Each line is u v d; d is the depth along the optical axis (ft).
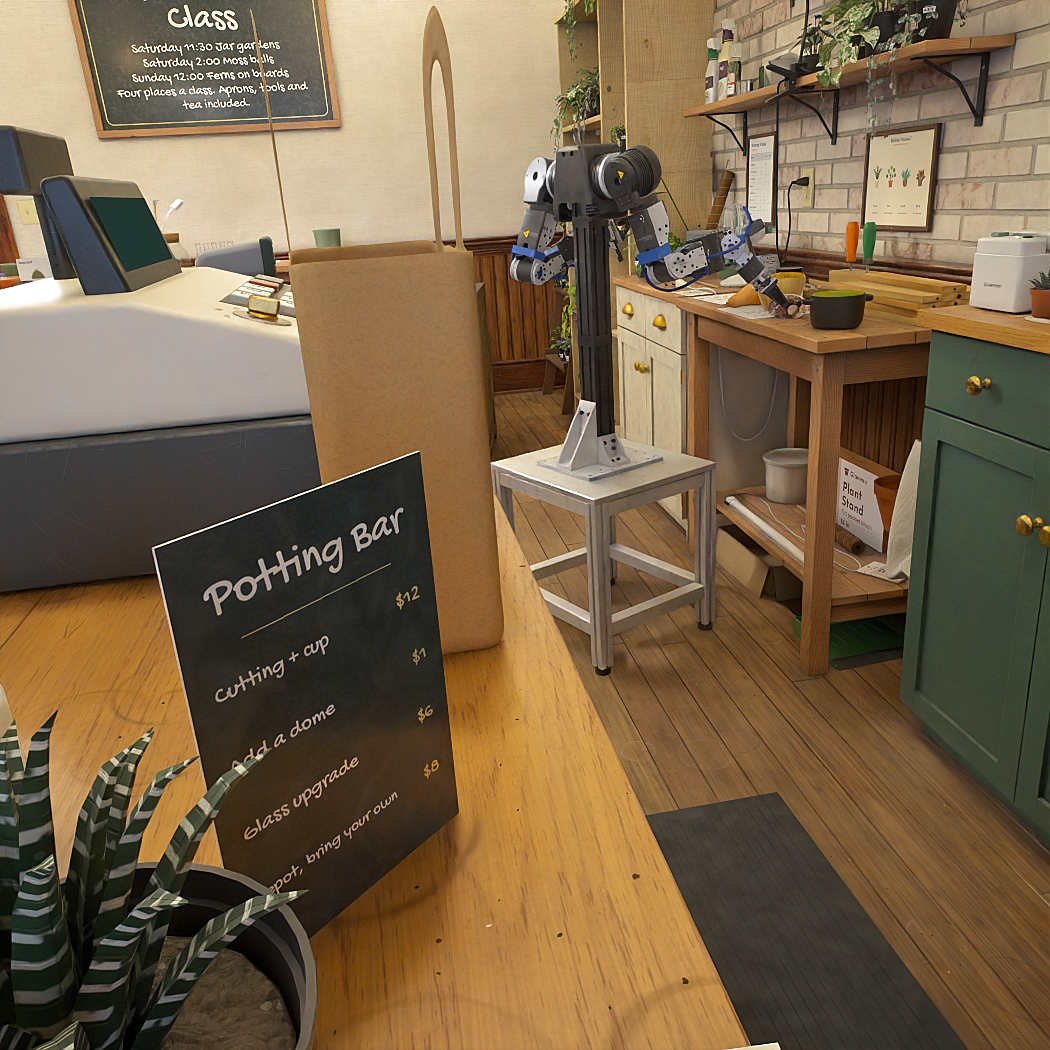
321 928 1.030
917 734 6.443
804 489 9.064
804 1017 4.348
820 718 6.700
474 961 0.976
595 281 7.232
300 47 15.653
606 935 0.997
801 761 6.230
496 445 14.545
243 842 0.919
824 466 6.656
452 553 1.556
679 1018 0.895
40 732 0.490
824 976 4.562
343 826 1.032
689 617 8.377
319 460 1.466
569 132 14.467
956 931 4.798
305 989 0.625
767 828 5.597
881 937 4.768
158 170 15.922
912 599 6.050
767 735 6.541
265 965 0.682
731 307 8.046
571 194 6.955
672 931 0.997
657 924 1.007
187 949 0.557
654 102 11.009
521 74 16.403
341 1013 0.927
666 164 11.270
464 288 1.413
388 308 1.401
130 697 1.561
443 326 1.426
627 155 6.514
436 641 1.110
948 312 5.301
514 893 1.065
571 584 9.247
